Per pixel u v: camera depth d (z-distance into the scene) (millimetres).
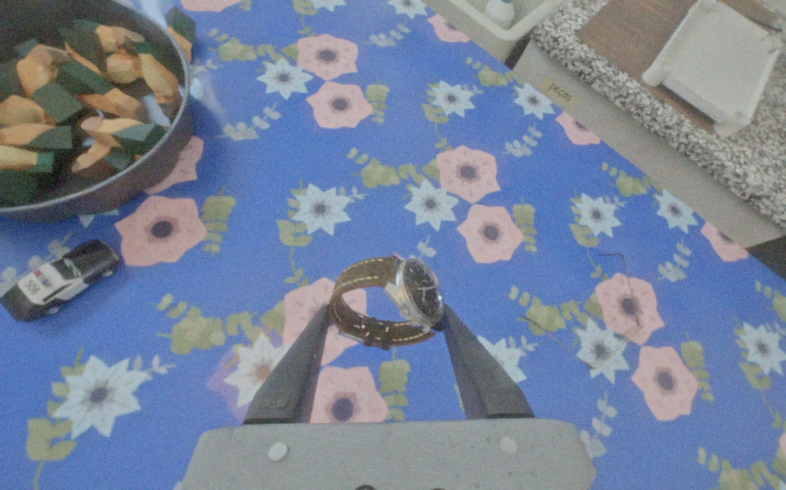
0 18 342
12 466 249
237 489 88
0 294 286
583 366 355
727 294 423
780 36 612
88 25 347
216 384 290
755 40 558
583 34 506
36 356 275
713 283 425
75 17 364
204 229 337
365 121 421
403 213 383
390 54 471
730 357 391
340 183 383
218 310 312
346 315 212
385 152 409
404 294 164
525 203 419
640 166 562
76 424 264
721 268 437
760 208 472
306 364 143
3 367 269
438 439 102
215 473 92
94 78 327
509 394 128
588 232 420
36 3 346
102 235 318
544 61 550
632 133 535
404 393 314
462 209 399
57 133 313
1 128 300
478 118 456
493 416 121
